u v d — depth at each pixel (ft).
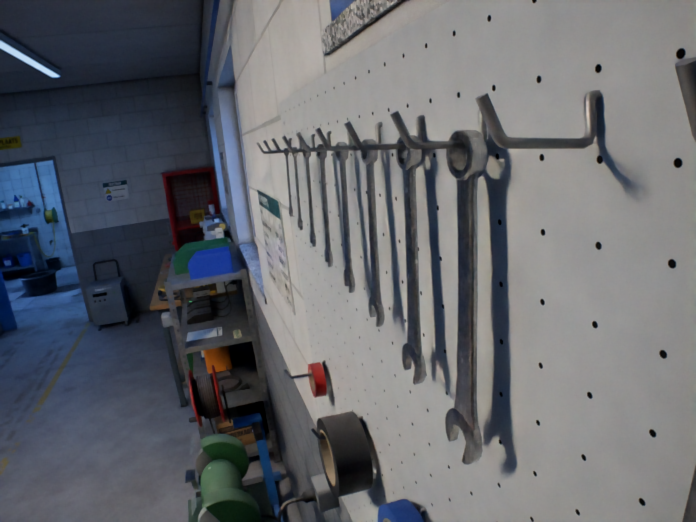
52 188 30.069
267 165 4.128
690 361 0.539
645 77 0.533
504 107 0.811
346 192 1.622
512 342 0.915
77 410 12.149
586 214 0.674
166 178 17.675
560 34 0.649
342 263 2.019
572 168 0.684
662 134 0.527
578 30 0.616
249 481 8.747
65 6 8.810
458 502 1.281
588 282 0.693
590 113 0.607
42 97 17.097
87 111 17.774
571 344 0.750
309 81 2.312
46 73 13.379
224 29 6.078
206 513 3.822
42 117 17.249
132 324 18.697
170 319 8.303
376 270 1.419
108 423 11.441
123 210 19.053
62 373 14.524
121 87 18.016
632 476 0.653
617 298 0.642
